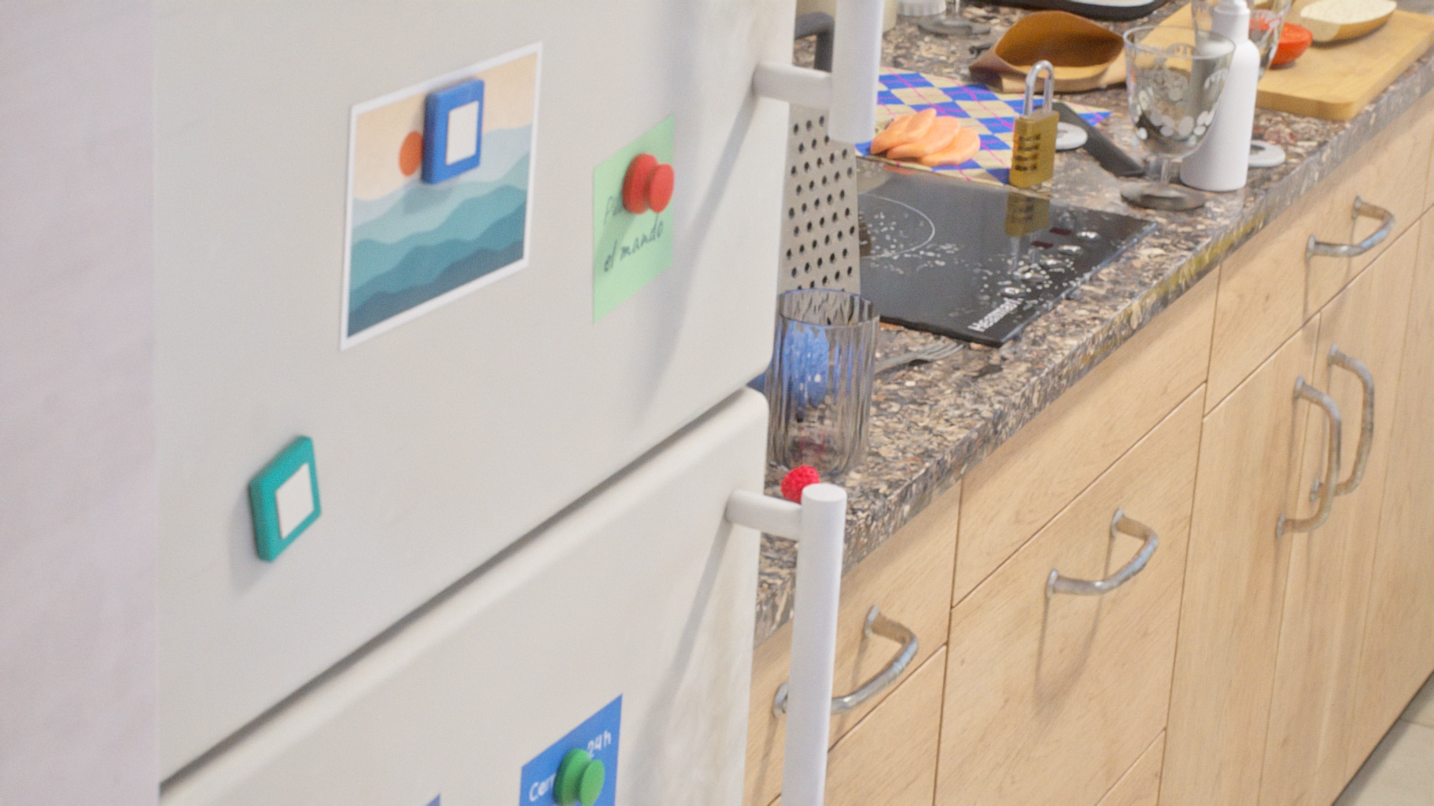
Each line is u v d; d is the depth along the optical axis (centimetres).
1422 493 347.7
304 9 130.4
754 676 200.9
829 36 225.4
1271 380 287.6
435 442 147.0
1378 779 373.2
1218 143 265.0
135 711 121.5
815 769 178.9
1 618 113.0
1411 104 301.3
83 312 113.4
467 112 141.6
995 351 232.2
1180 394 265.0
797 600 175.9
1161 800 285.3
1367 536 330.4
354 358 139.4
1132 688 270.7
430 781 153.4
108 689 119.6
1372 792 370.4
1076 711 258.8
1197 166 266.3
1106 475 252.8
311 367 136.6
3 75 106.8
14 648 114.0
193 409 129.5
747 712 184.9
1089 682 260.1
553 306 154.1
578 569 162.3
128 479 117.9
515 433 153.5
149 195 115.3
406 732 150.4
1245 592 294.8
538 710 161.7
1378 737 354.0
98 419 115.5
